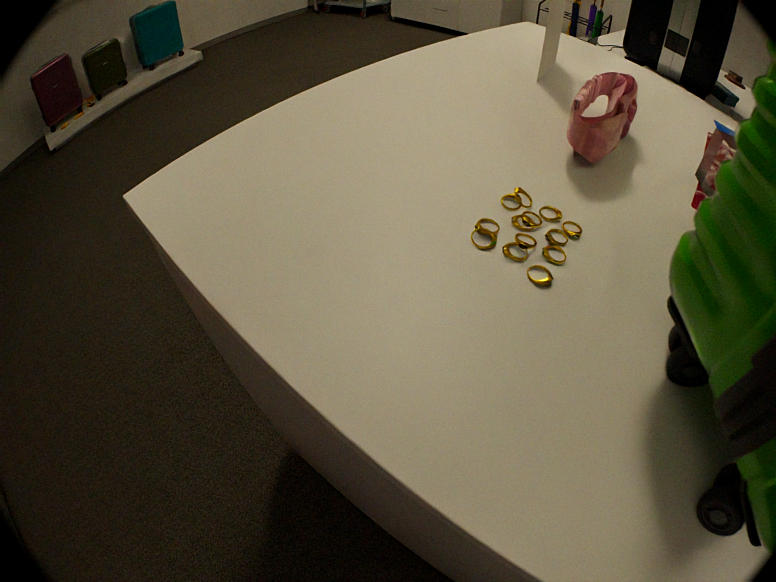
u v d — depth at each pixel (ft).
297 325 1.007
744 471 0.470
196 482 3.605
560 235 1.207
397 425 0.860
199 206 1.283
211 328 1.704
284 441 3.955
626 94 1.593
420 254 1.148
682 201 1.365
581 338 0.989
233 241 1.179
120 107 9.150
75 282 5.172
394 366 0.945
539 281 1.079
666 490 0.731
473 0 9.800
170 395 4.183
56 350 4.416
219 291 1.067
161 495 3.463
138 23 7.944
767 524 0.372
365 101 1.703
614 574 0.627
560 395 0.897
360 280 1.092
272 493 3.614
